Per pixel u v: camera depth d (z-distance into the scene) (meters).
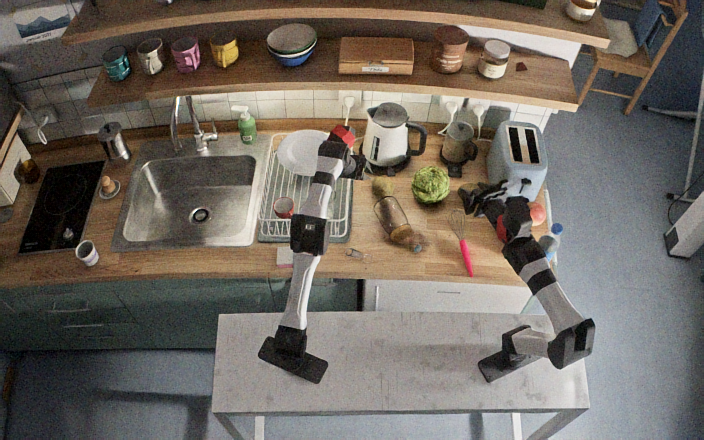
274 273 1.744
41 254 1.624
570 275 2.949
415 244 1.830
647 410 2.816
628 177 3.213
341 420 2.571
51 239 1.637
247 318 1.647
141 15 1.108
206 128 1.816
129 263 1.667
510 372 1.718
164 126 1.768
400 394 1.658
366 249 1.800
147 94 1.369
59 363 2.414
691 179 3.309
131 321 2.080
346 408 1.624
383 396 1.649
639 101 3.443
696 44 3.819
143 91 1.359
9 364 2.325
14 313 1.790
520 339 1.555
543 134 3.199
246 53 1.443
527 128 1.810
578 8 1.246
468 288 1.929
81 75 1.423
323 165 1.400
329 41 1.495
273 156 1.819
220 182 1.953
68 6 1.132
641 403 2.821
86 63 1.386
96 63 1.400
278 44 1.400
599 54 2.888
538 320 1.787
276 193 1.804
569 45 1.553
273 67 1.438
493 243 1.875
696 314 3.022
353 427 2.571
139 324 2.125
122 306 1.947
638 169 3.247
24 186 1.677
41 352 2.410
